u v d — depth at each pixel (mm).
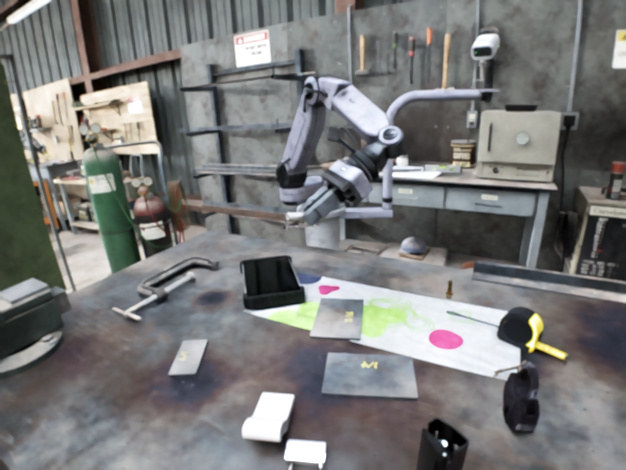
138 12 3581
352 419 504
